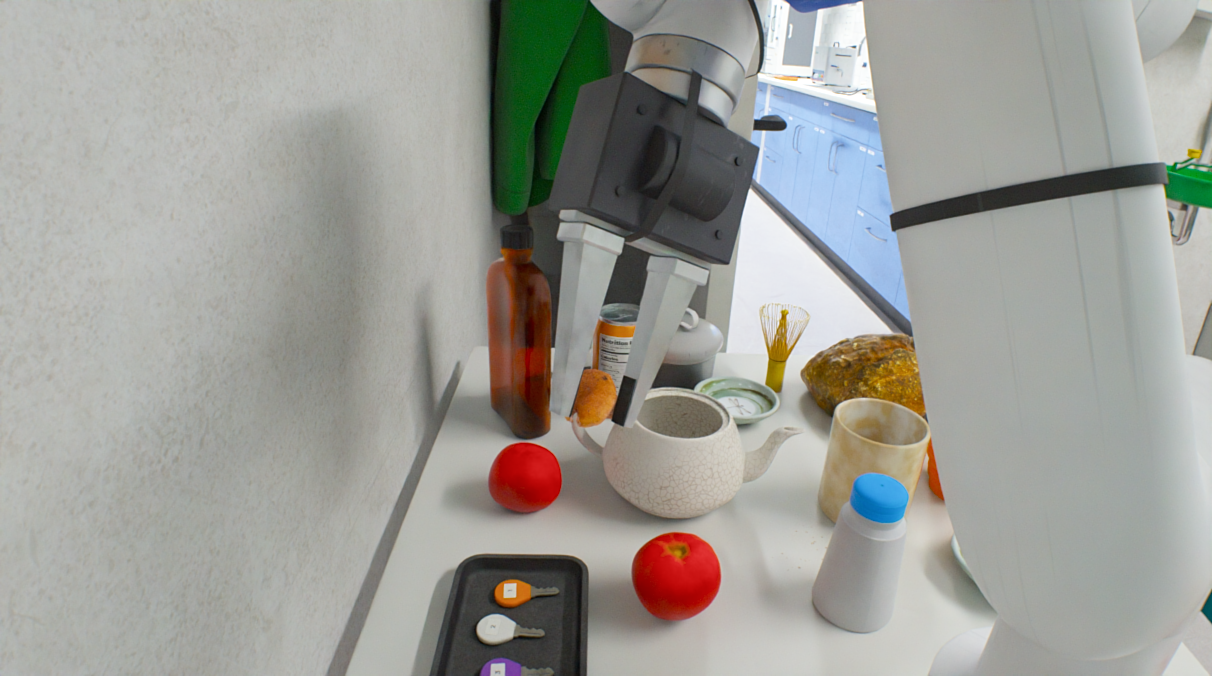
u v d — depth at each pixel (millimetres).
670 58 398
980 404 191
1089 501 172
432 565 516
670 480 548
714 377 786
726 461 564
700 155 398
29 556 184
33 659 181
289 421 385
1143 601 172
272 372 362
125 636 231
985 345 186
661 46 401
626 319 706
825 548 558
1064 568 180
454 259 846
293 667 385
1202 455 195
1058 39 160
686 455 549
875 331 2933
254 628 337
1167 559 167
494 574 508
